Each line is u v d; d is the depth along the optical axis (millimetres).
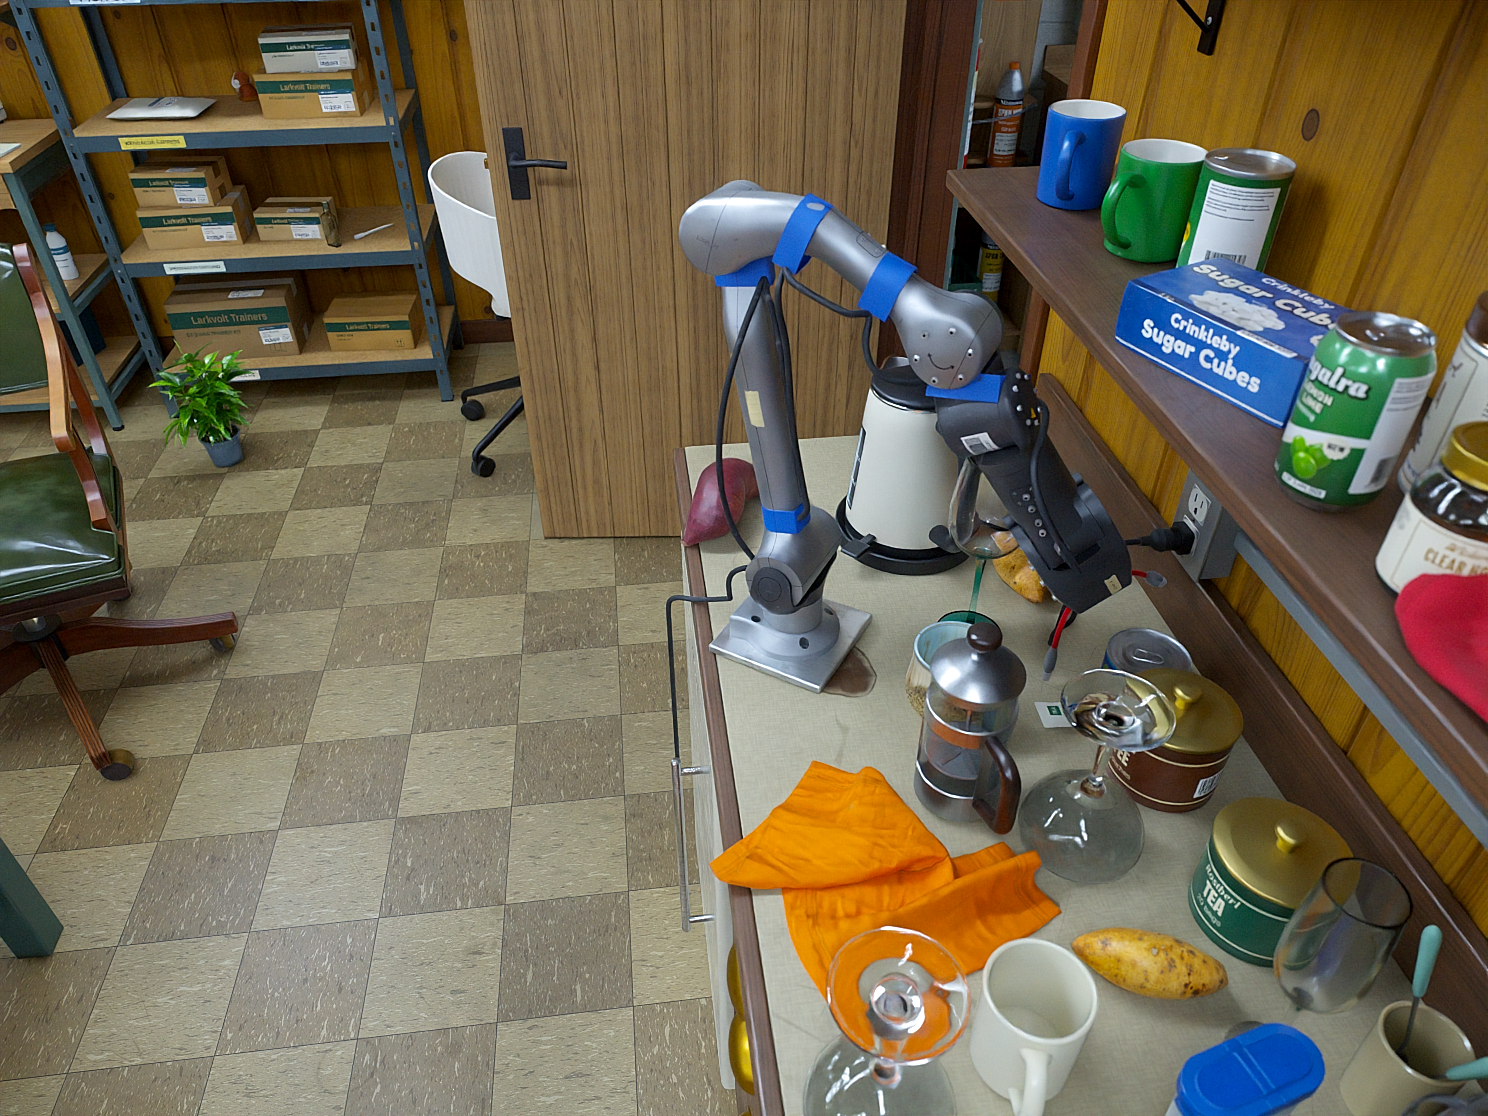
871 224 2302
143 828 2054
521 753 2210
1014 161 3514
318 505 2950
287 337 3304
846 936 844
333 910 1907
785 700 1086
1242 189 875
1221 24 1021
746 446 1490
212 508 2939
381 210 3389
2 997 1771
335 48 2873
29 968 1814
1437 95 763
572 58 2082
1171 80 1120
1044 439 877
